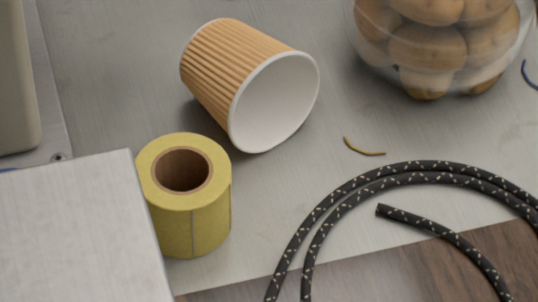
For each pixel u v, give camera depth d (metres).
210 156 1.130
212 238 1.140
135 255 0.471
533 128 1.233
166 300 0.461
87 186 0.488
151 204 1.106
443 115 1.240
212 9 1.309
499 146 1.221
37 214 0.480
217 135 1.223
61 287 0.464
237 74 1.161
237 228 1.167
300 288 1.124
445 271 1.141
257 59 1.160
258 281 1.133
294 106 1.225
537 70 1.272
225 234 1.155
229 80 1.162
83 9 1.307
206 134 1.223
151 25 1.296
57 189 0.487
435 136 1.226
